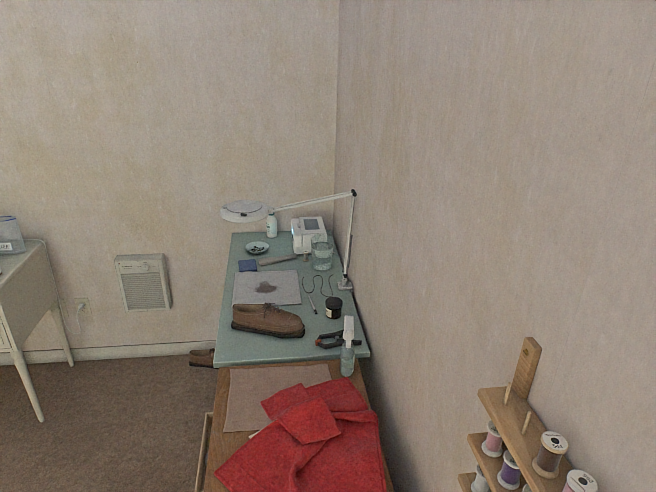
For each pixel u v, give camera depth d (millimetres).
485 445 603
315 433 1105
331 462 1078
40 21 1763
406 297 1091
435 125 859
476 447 606
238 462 1074
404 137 1057
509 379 620
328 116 2079
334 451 1107
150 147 2038
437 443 913
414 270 1022
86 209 2127
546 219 523
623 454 416
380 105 1267
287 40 1913
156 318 2446
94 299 2346
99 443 2011
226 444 1128
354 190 1640
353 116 1669
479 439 618
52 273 2184
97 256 2241
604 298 435
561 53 483
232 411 1222
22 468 1884
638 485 399
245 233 2250
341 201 2028
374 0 1285
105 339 2464
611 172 419
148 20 1812
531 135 546
